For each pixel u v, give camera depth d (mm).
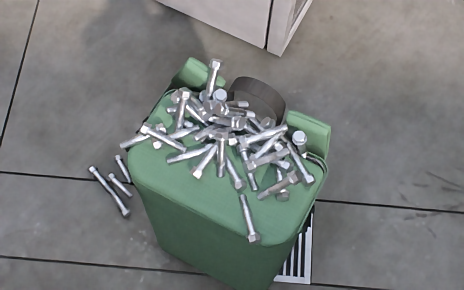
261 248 849
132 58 1509
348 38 1556
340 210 1365
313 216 1357
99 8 1567
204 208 845
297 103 1473
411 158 1424
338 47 1544
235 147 881
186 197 850
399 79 1512
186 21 1560
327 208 1366
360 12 1591
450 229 1356
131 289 1277
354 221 1356
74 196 1356
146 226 1334
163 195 867
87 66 1495
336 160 1415
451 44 1560
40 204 1346
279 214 843
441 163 1422
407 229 1353
